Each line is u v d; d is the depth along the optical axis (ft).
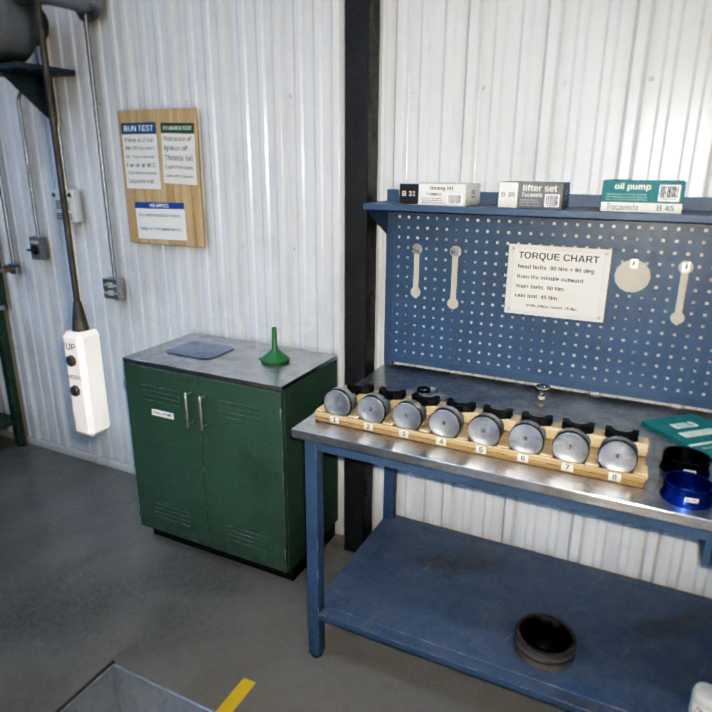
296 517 8.244
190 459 8.463
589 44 6.381
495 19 6.707
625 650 6.449
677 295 6.488
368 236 7.711
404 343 8.067
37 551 9.103
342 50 7.533
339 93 7.657
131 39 8.877
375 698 6.635
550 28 6.441
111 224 10.032
